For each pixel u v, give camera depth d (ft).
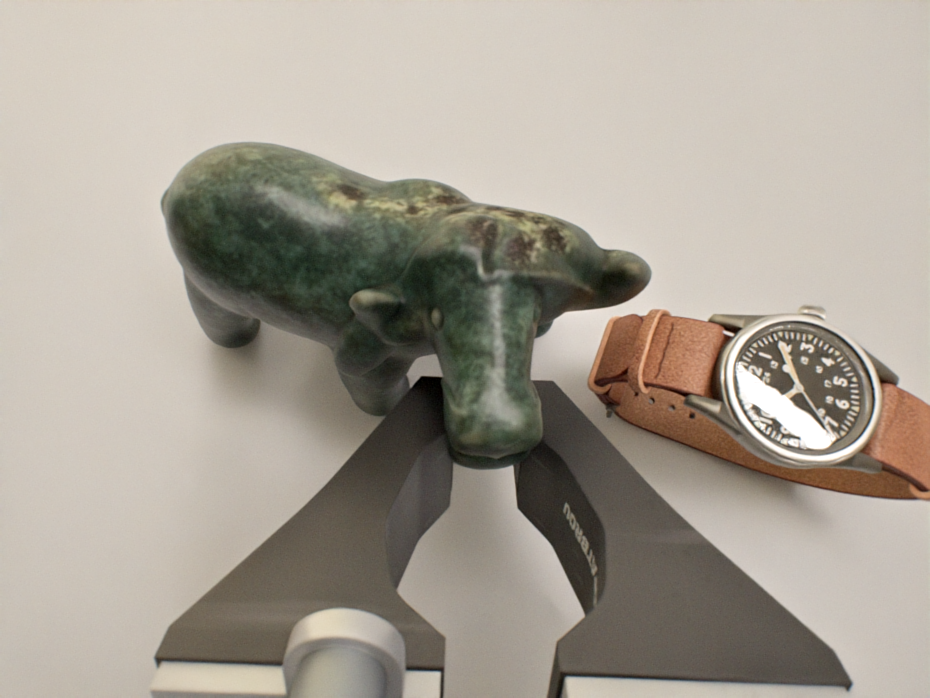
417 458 0.413
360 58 0.815
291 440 0.667
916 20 0.802
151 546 0.639
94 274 0.735
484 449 0.382
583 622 0.304
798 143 0.754
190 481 0.658
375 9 0.839
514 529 0.632
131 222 0.754
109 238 0.749
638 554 0.344
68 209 0.763
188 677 0.276
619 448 0.653
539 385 0.497
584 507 0.388
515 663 0.595
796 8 0.815
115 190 0.768
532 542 0.628
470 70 0.804
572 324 0.695
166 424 0.677
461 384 0.392
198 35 0.836
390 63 0.811
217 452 0.666
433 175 0.759
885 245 0.711
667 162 0.753
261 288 0.459
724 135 0.761
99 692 0.600
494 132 0.774
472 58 0.809
